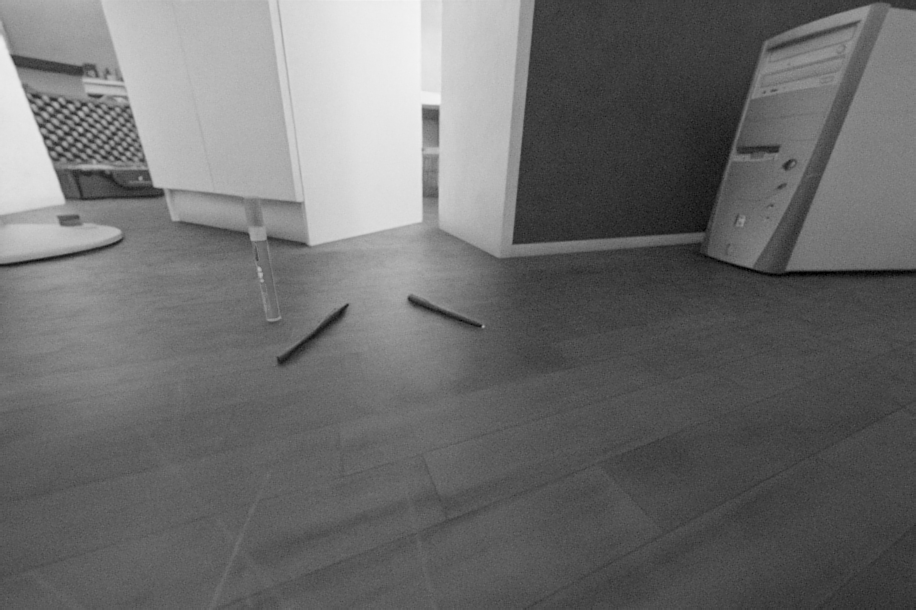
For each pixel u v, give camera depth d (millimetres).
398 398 283
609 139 729
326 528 180
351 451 229
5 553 164
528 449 236
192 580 156
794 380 326
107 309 427
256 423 251
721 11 723
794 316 476
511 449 235
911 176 624
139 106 881
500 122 663
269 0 597
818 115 575
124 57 844
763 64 668
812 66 589
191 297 472
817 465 230
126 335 367
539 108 644
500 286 557
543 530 183
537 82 624
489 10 653
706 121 818
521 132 646
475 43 717
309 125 714
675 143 805
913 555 177
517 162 665
